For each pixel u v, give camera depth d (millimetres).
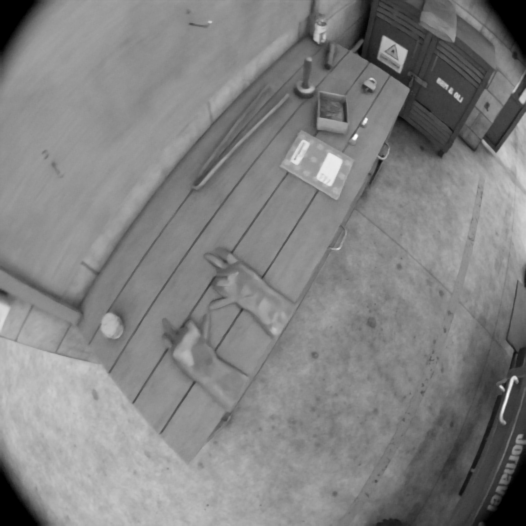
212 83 837
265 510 1261
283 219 872
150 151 769
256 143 960
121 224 840
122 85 551
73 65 404
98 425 1395
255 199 894
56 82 389
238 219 875
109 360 752
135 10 449
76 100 460
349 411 1419
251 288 807
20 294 510
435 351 1486
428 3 1176
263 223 869
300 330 1563
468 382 1405
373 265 1661
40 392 1433
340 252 1690
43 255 566
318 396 1452
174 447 681
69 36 354
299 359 1516
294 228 881
